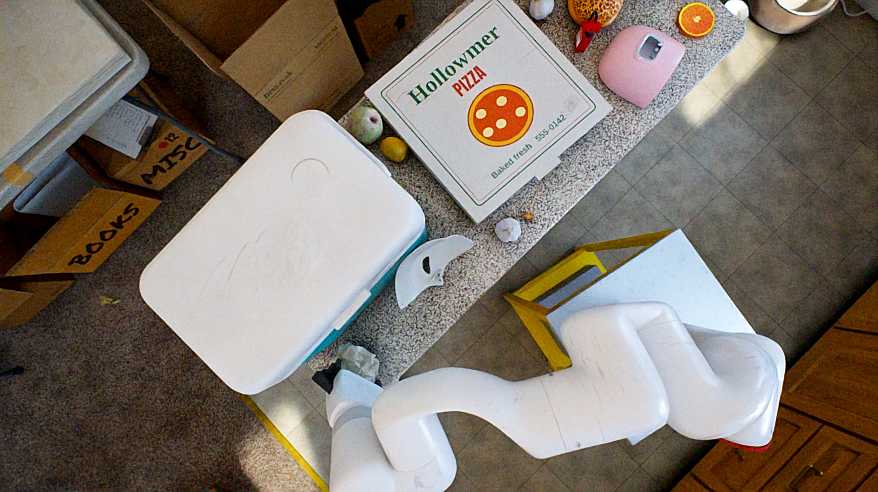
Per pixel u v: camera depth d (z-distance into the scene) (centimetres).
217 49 146.9
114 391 164.6
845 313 143.8
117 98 98.7
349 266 43.9
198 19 132.5
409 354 71.4
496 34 70.8
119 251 169.1
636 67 68.5
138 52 96.7
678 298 88.6
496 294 161.5
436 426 41.0
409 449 38.6
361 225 44.2
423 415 37.6
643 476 154.0
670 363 42.5
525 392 39.4
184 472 161.4
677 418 41.1
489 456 156.8
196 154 167.7
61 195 150.6
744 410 38.5
